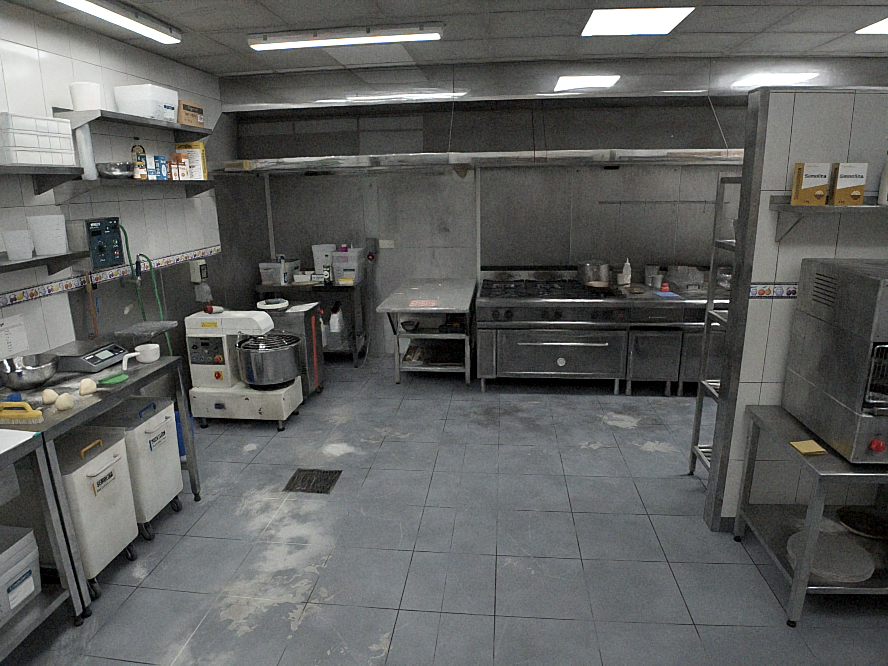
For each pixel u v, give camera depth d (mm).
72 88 2921
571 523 2965
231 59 4143
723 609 2309
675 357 4562
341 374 5449
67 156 2698
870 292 1909
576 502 3163
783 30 3503
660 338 4535
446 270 5810
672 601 2371
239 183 5208
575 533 2878
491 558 2698
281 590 2497
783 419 2452
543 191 5330
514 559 2686
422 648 2163
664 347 4550
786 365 2511
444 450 3834
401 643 2190
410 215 5708
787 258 2471
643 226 5307
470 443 3931
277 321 4466
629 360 4608
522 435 4039
